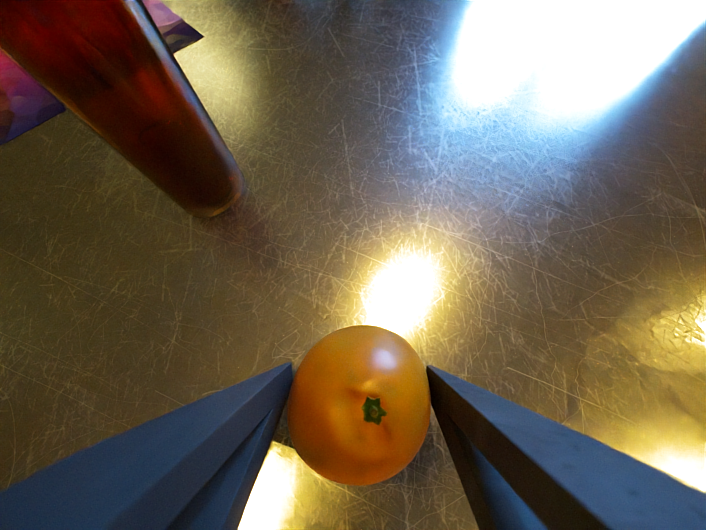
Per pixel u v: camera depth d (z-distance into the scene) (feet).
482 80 0.601
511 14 0.687
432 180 0.506
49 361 0.405
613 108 0.558
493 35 0.658
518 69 0.611
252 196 0.505
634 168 0.502
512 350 0.391
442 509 0.327
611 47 0.629
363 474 0.225
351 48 0.656
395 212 0.482
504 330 0.402
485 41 0.651
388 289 0.431
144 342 0.411
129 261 0.463
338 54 0.649
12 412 0.381
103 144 0.564
